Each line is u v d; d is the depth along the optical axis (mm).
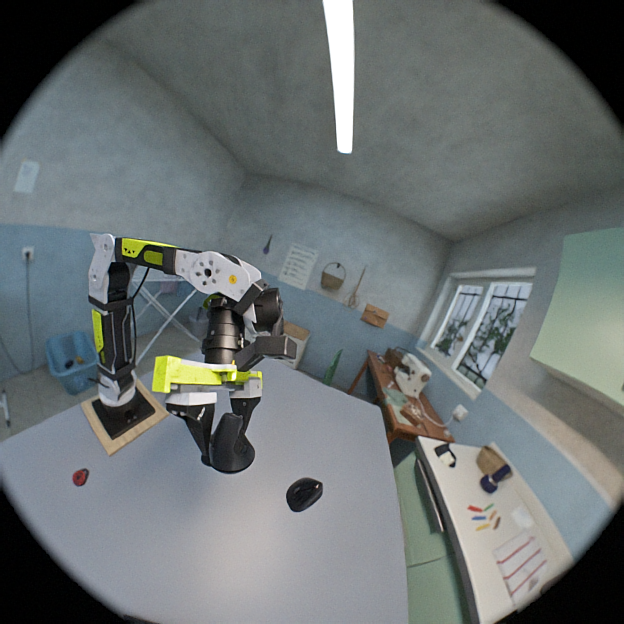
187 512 157
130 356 243
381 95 477
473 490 292
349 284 2011
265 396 596
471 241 1311
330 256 1988
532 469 233
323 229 1938
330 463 409
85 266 639
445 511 244
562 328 258
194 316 2005
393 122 634
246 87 549
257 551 139
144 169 762
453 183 869
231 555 115
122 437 198
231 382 201
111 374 192
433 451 486
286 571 113
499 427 521
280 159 1454
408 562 189
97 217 597
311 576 109
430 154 743
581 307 187
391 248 1842
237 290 186
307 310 2162
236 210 2071
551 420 268
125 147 505
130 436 214
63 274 468
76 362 619
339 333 2145
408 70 276
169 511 139
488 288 1097
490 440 530
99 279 144
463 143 522
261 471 320
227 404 481
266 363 812
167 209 1192
